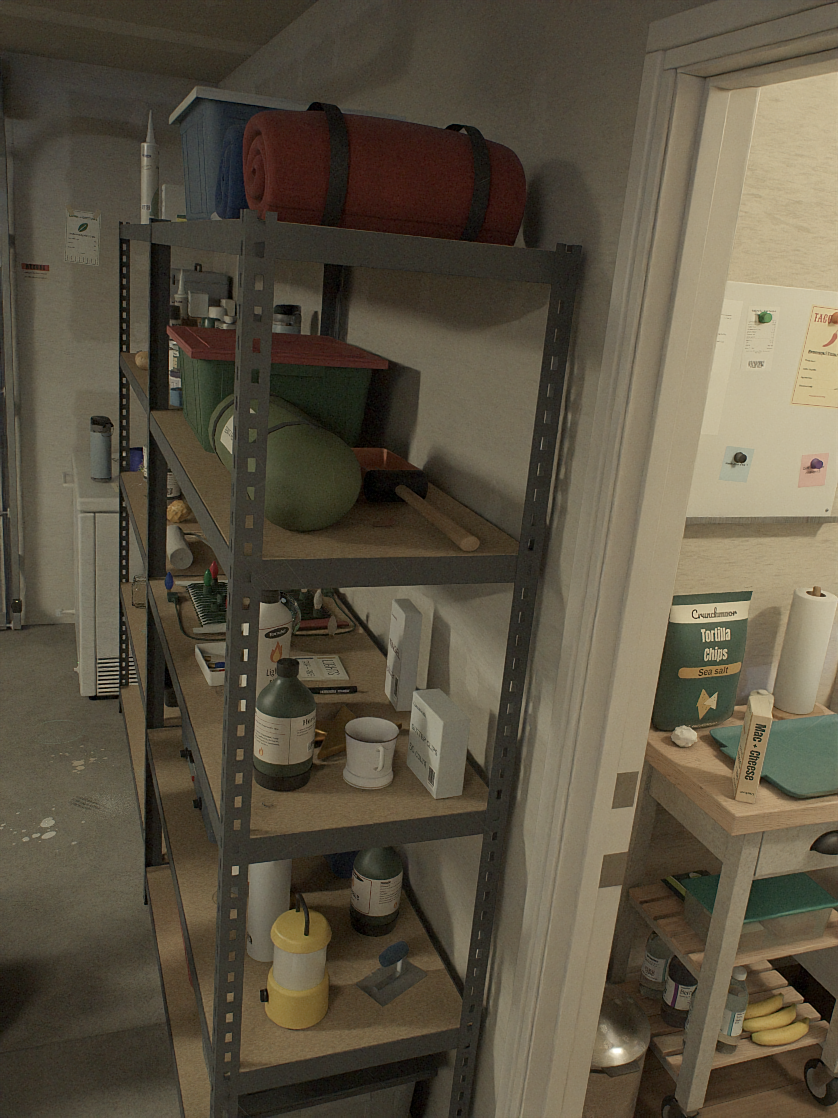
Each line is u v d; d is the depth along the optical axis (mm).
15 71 3916
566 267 1331
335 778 1623
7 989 2397
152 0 2826
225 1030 1522
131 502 3183
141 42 3454
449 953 1897
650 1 1210
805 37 966
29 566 4521
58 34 3452
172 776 2404
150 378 2357
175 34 3264
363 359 1936
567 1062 1595
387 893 1877
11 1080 2143
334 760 1680
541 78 1478
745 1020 2238
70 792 3262
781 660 2265
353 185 1285
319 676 1999
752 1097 2286
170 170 4220
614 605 1361
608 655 1384
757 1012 2264
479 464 1719
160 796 2315
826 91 1955
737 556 2238
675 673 2086
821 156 1996
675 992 2202
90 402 4395
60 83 3982
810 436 2191
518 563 1448
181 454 1905
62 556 4559
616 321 1269
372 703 1909
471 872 1789
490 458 1676
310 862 2117
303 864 2108
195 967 1780
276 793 1561
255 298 1202
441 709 1588
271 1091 1720
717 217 1233
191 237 1623
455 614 1835
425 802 1576
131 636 3223
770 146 1949
